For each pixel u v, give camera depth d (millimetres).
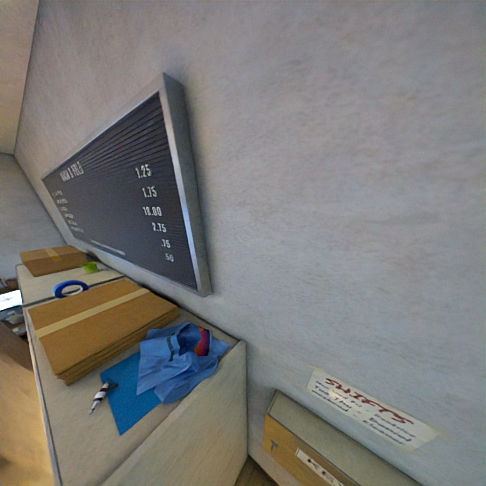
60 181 962
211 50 254
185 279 561
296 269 329
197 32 255
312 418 491
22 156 1486
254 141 273
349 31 172
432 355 253
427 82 159
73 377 444
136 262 779
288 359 466
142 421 366
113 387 427
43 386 440
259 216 327
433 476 346
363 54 173
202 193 391
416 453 347
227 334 606
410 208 201
